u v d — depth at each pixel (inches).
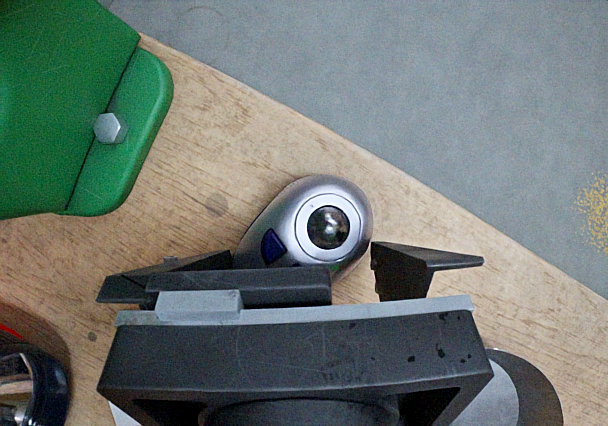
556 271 8.10
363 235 6.87
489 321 8.32
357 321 3.41
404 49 40.75
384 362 3.06
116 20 6.10
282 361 3.13
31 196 6.23
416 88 41.31
